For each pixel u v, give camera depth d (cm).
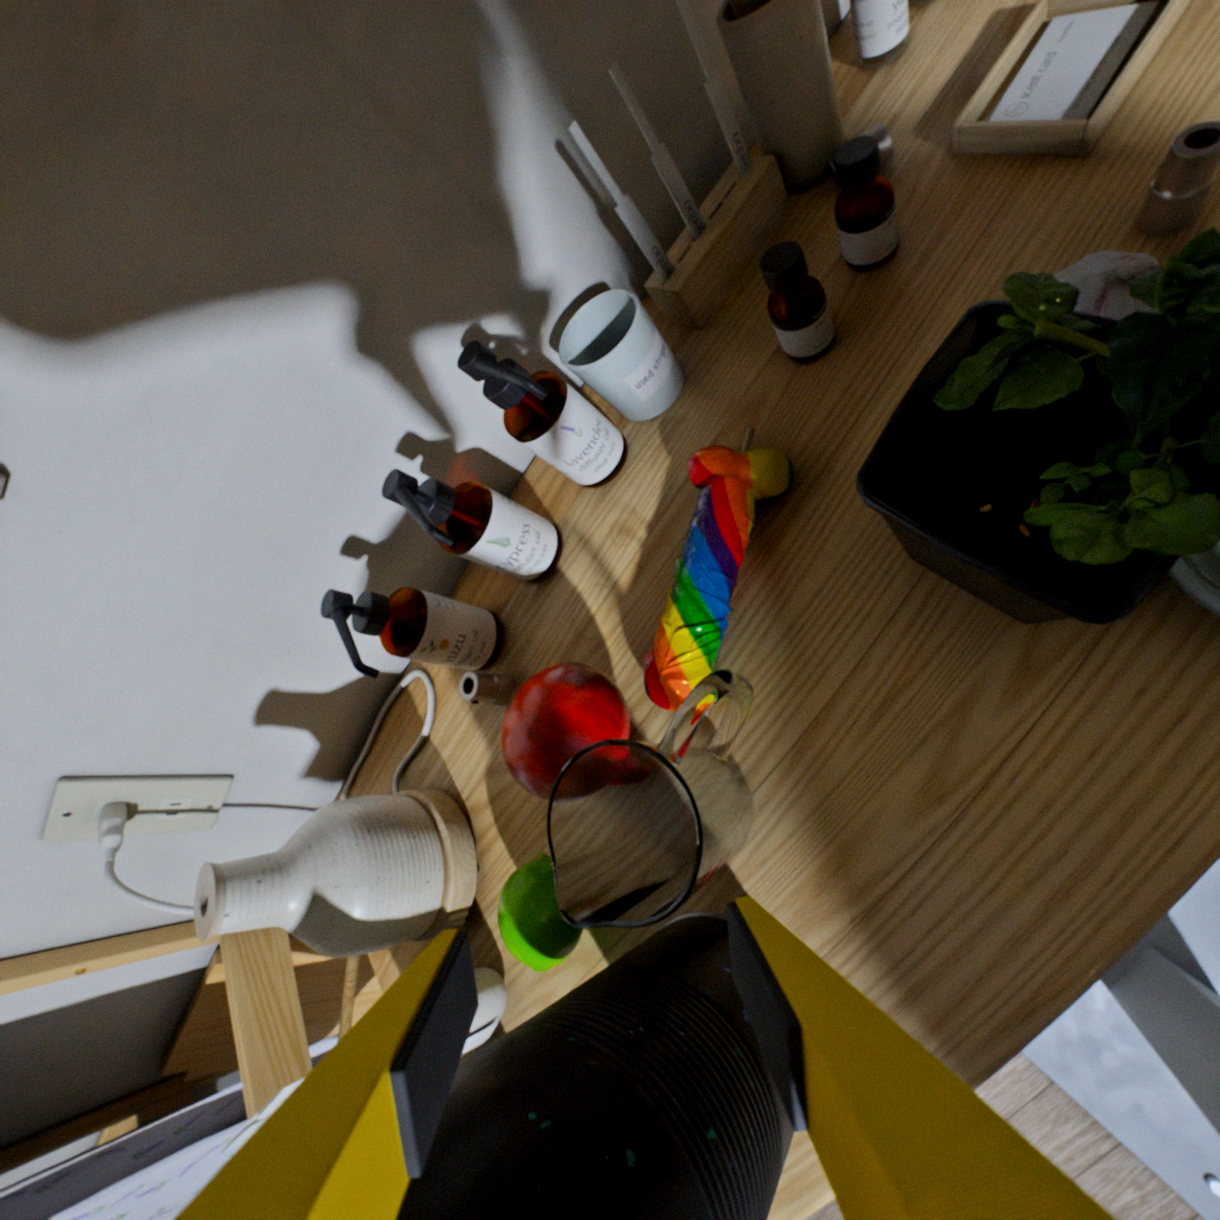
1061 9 21.0
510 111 24.0
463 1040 7.0
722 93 24.4
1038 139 20.5
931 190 24.5
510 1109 9.7
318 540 31.9
